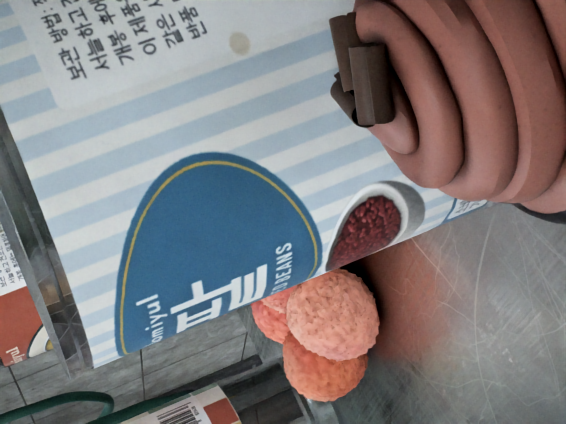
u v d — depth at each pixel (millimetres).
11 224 316
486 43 162
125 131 227
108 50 230
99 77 228
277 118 235
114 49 230
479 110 165
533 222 274
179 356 1924
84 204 226
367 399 473
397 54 168
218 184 234
